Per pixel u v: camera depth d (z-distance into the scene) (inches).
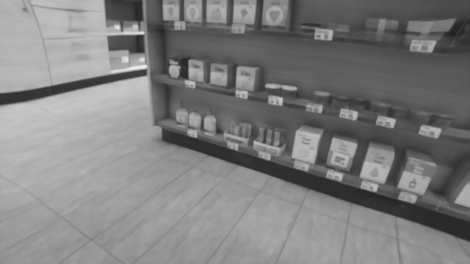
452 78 28.11
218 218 32.68
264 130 39.67
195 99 48.46
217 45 42.12
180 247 28.08
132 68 106.64
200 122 46.97
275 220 32.92
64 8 74.52
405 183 31.08
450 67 27.88
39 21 69.86
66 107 69.87
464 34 24.23
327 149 38.85
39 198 33.71
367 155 32.39
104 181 38.72
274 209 34.91
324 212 34.85
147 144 51.28
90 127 57.68
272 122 41.92
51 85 79.30
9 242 27.12
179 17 40.73
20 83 69.36
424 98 30.06
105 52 91.86
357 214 34.69
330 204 36.55
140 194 36.34
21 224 29.26
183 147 50.86
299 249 28.66
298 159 37.59
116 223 30.75
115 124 60.15
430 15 27.24
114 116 65.10
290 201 36.73
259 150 40.65
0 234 28.15
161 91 49.76
